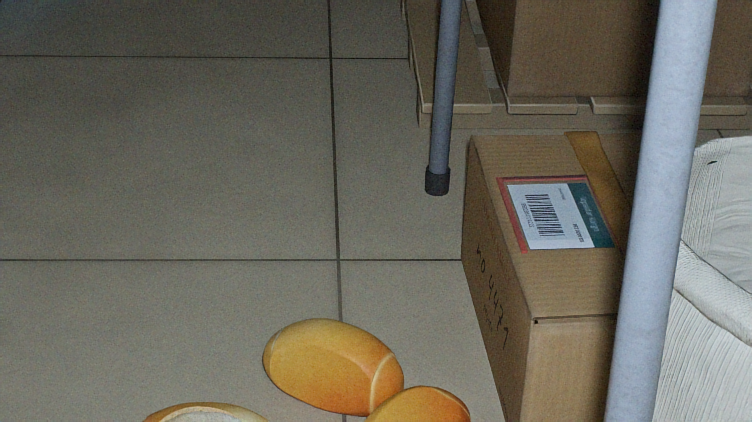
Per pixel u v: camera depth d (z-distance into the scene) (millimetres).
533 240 1094
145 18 1823
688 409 759
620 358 570
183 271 1300
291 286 1283
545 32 1495
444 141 1398
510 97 1541
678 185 526
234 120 1574
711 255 917
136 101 1609
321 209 1407
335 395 1100
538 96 1543
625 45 1511
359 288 1284
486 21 1687
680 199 530
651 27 1501
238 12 1851
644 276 546
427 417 1031
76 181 1442
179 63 1704
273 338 1122
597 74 1530
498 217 1129
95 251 1326
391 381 1088
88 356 1181
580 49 1510
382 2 1897
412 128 1570
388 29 1816
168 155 1497
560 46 1506
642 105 1535
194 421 1024
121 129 1547
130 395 1137
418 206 1418
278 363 1112
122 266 1304
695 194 880
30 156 1486
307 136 1545
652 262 542
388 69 1707
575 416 1062
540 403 1050
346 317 1243
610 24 1495
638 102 1540
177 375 1162
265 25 1815
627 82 1539
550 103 1531
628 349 564
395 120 1586
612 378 578
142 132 1542
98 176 1453
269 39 1776
